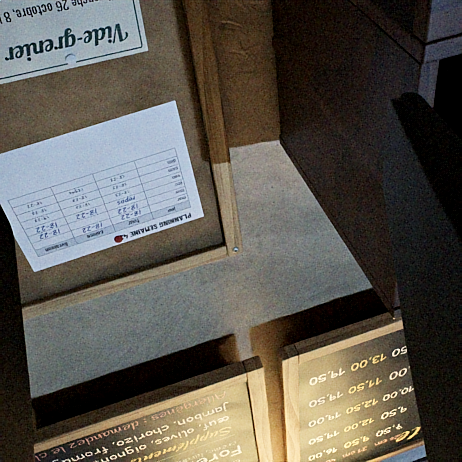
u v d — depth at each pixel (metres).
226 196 0.660
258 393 0.858
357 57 0.402
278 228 0.750
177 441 0.904
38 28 0.493
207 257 0.713
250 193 0.699
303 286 0.838
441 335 0.055
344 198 0.507
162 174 0.624
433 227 0.052
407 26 0.334
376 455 1.211
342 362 0.885
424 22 0.312
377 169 0.424
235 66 0.588
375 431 1.122
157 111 0.575
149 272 0.701
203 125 0.601
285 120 0.608
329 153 0.510
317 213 0.753
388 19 0.347
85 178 0.600
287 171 0.694
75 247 0.653
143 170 0.614
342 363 0.887
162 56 0.542
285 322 0.880
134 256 0.688
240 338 0.873
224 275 0.777
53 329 0.749
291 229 0.758
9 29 0.487
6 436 0.062
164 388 0.803
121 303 0.755
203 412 0.864
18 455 0.065
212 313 0.819
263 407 0.894
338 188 0.514
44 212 0.612
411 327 0.064
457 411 0.054
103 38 0.514
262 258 0.777
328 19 0.430
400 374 0.976
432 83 0.339
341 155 0.484
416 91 0.341
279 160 0.680
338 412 1.009
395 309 0.473
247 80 0.602
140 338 0.809
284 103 0.594
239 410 0.894
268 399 1.004
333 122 0.480
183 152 0.614
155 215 0.657
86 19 0.500
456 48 0.326
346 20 0.402
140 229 0.664
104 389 0.858
